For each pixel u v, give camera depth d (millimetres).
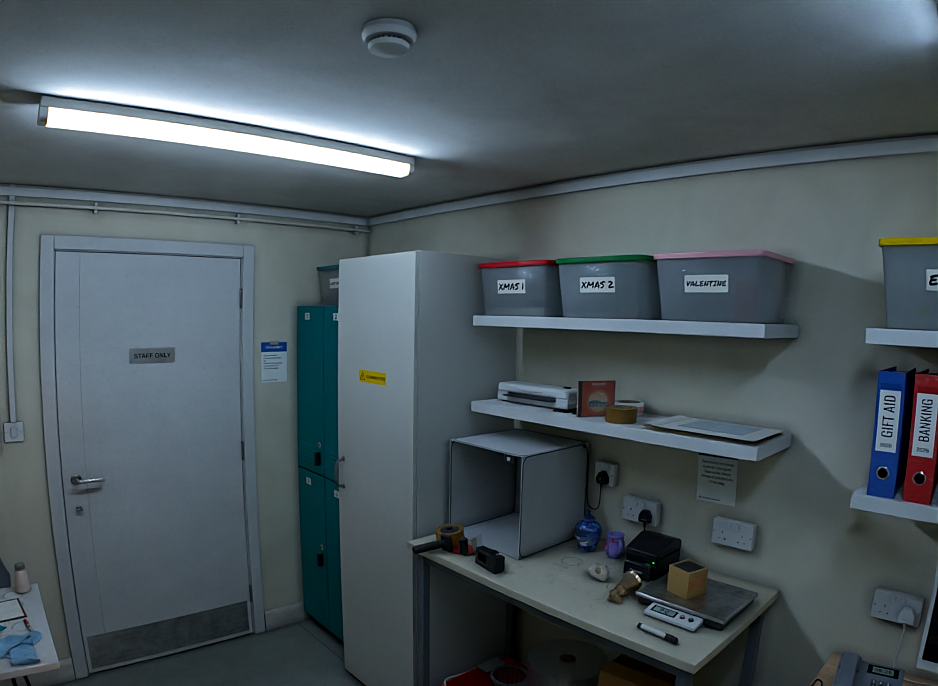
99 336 2548
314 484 3137
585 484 2358
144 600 2726
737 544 1888
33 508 2370
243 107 1525
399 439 2381
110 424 2602
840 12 884
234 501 3041
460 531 2240
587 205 2347
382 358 2448
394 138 1860
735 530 1894
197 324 2862
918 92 1159
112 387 2601
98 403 2561
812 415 1733
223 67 1246
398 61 1253
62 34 995
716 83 1285
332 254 3342
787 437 1750
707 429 1765
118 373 2617
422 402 2333
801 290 1747
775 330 1614
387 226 3345
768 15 939
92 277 2508
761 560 1856
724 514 1958
